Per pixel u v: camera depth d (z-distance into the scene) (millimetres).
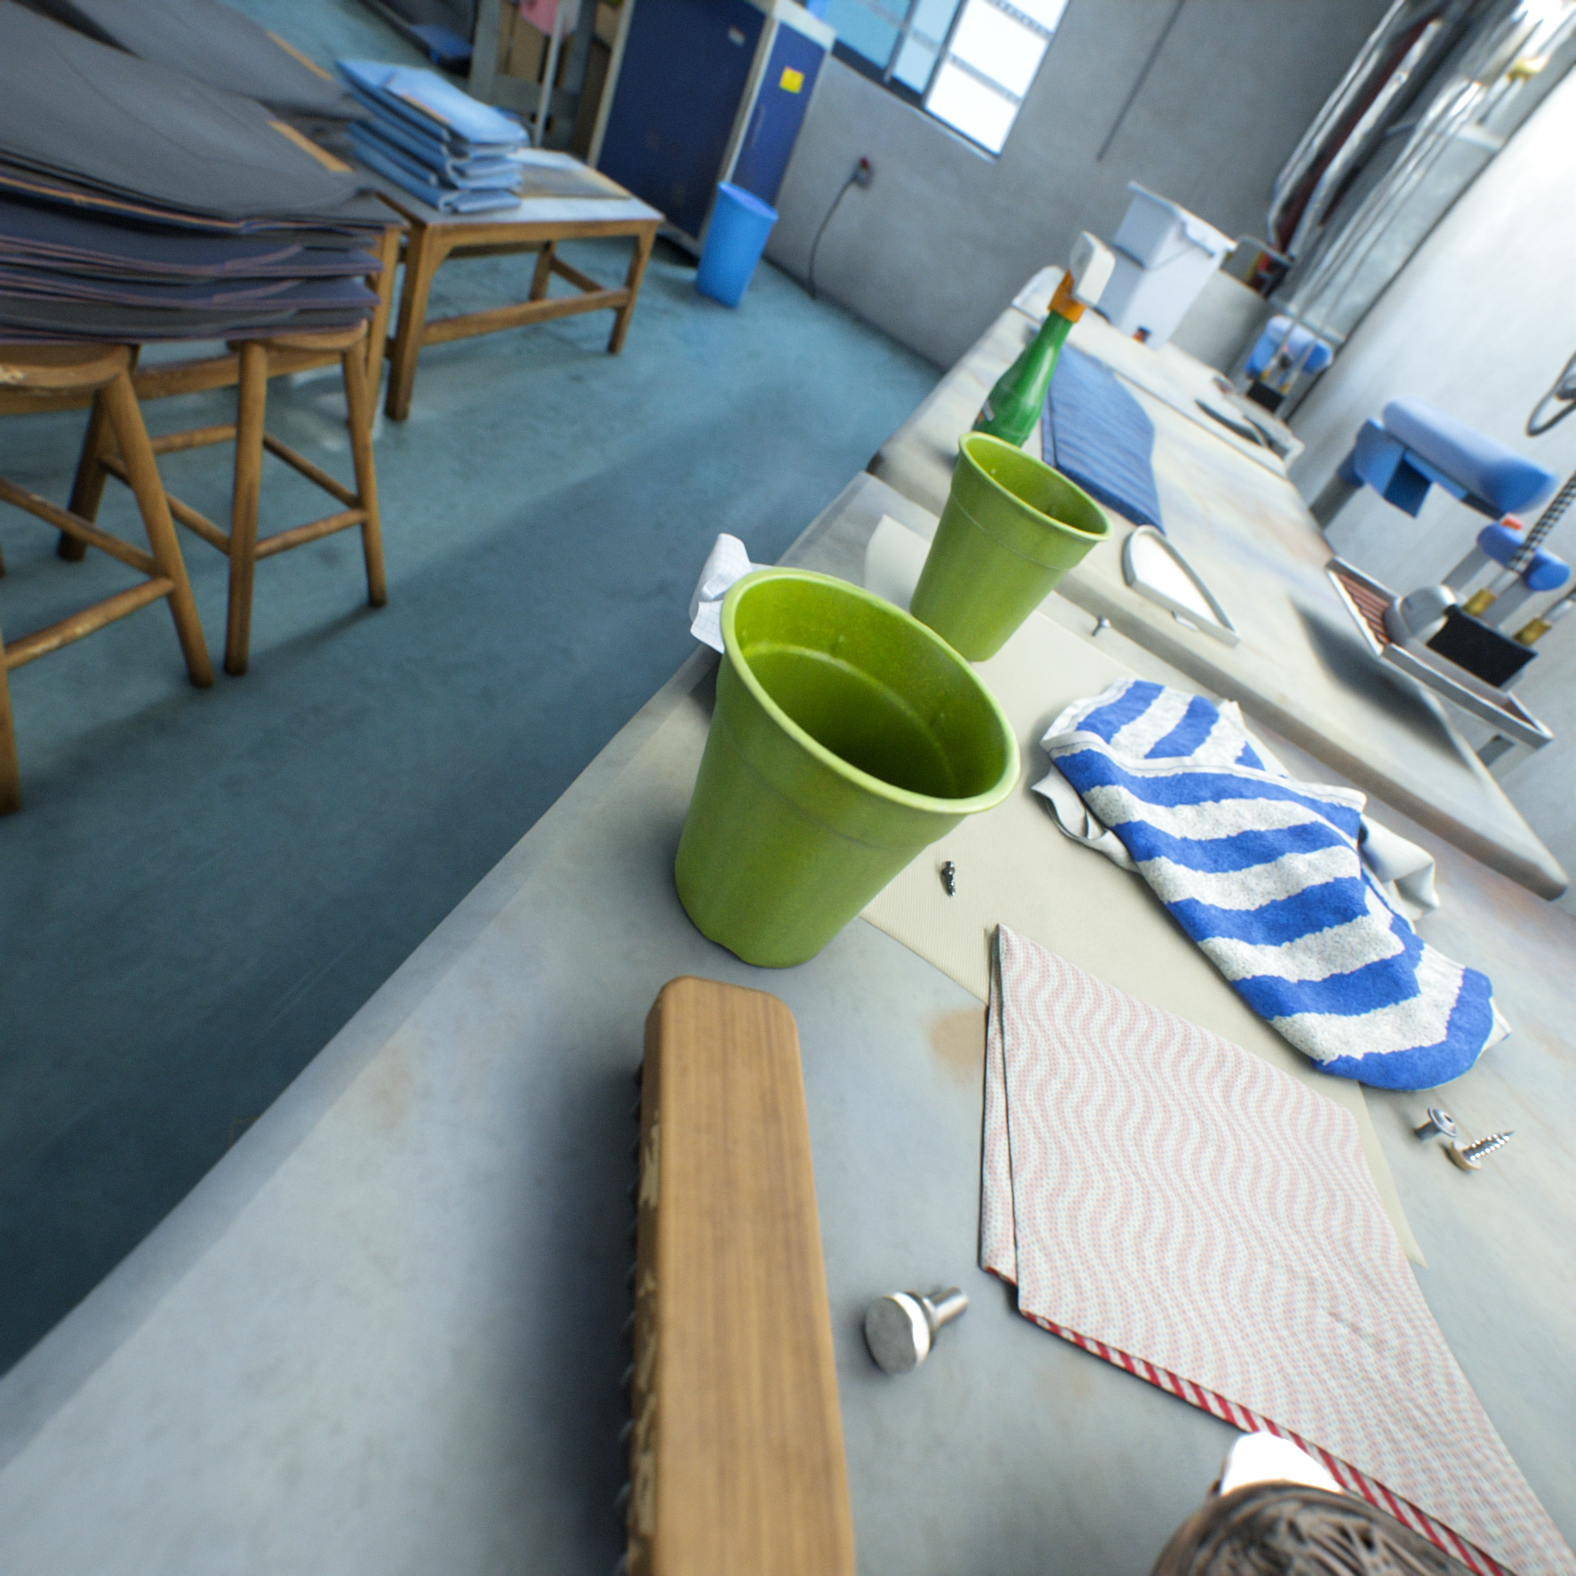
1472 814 904
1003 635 616
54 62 1063
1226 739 628
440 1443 206
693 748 423
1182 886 498
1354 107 4309
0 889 1093
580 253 3937
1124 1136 364
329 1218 226
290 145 1256
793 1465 196
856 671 363
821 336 4831
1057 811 519
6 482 1278
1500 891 777
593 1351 232
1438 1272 399
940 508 909
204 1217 218
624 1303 243
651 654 2037
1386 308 3101
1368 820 682
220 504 1744
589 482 2485
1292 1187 386
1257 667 932
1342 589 1161
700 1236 222
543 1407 219
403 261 2516
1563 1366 394
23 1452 186
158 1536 184
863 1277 278
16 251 929
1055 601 799
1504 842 897
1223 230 4876
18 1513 182
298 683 1516
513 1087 271
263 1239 218
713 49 4173
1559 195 2483
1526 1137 510
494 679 1740
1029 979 404
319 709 1497
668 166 4453
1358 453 1952
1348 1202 395
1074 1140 350
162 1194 950
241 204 1057
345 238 1271
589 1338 233
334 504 1904
